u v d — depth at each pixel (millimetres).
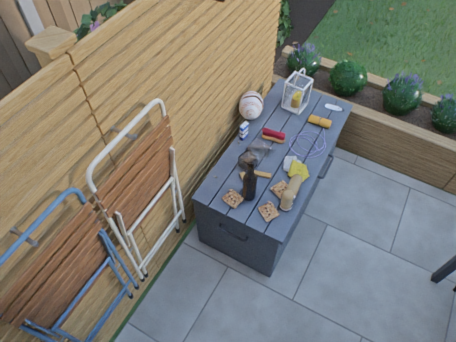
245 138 2194
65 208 1214
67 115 1066
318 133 2223
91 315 1677
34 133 964
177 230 2136
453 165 2441
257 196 1952
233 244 2152
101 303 1715
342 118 2299
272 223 1857
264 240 1904
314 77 2841
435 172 2565
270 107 2352
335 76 2623
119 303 1900
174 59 1436
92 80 1080
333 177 2712
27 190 1023
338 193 2628
